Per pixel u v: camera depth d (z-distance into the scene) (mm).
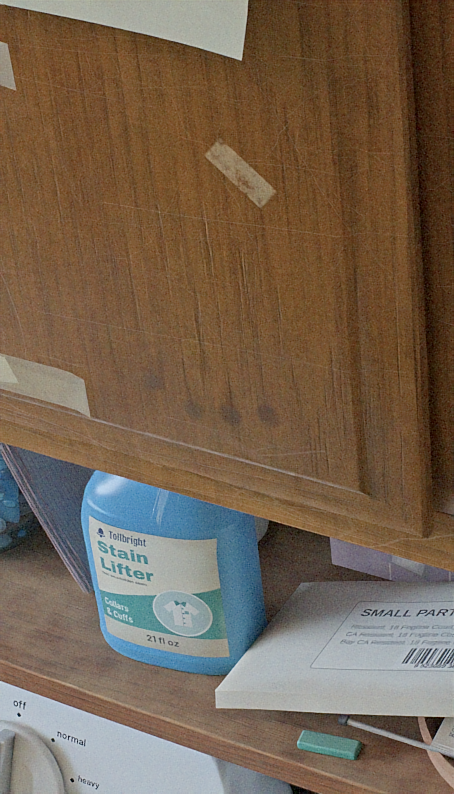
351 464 724
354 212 657
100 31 661
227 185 674
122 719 1117
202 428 753
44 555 1219
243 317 707
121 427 779
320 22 613
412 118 634
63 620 1170
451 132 638
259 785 1188
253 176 665
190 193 685
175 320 726
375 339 688
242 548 1065
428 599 1075
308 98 634
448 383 704
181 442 765
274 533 1215
